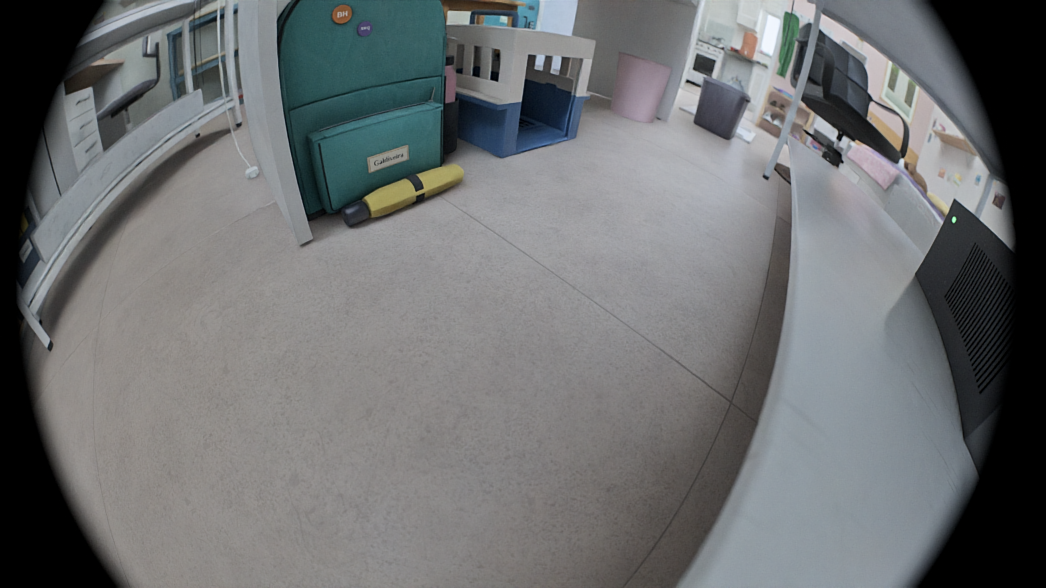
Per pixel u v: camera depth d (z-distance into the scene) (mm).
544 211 576
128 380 199
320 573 163
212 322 315
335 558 179
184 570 85
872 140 629
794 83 975
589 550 217
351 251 447
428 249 468
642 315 425
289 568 155
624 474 272
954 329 109
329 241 457
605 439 299
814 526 51
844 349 109
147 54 424
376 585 171
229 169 629
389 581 177
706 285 489
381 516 219
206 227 451
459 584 186
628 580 194
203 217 472
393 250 458
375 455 259
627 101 1159
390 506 228
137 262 349
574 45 639
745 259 569
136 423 170
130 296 291
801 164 449
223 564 123
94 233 370
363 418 283
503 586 189
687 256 540
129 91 428
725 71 4081
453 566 198
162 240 406
